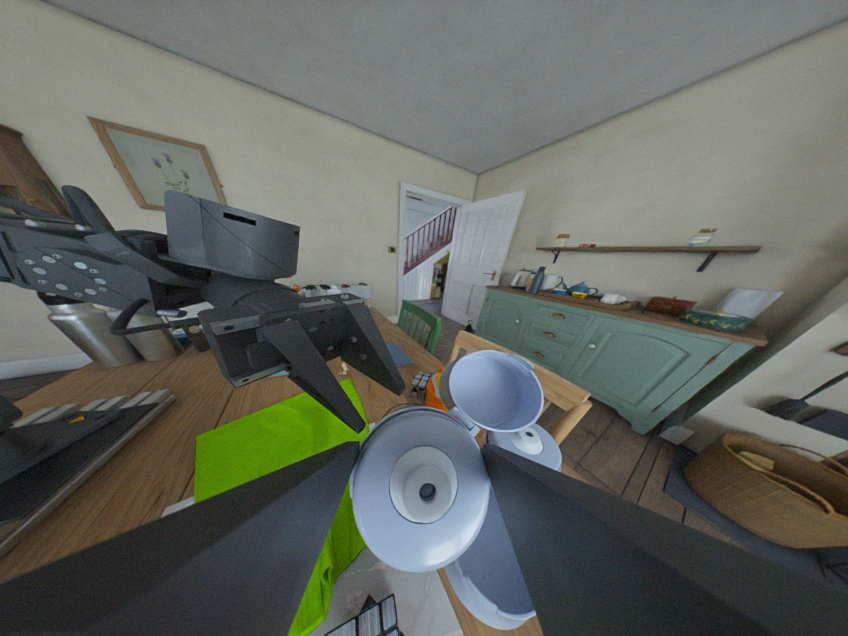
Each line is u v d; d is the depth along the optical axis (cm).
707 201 100.6
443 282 494.0
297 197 149.1
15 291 108.0
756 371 80.4
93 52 89.3
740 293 88.5
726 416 88.8
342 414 10.7
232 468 28.7
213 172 121.8
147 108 102.2
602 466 89.1
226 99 112.9
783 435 78.1
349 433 35.4
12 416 23.0
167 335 53.7
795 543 63.3
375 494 7.8
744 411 84.6
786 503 61.0
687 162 103.4
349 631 14.8
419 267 366.7
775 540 65.8
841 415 66.7
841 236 77.2
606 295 115.6
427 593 19.2
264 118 123.1
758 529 67.3
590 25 76.5
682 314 93.8
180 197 11.7
